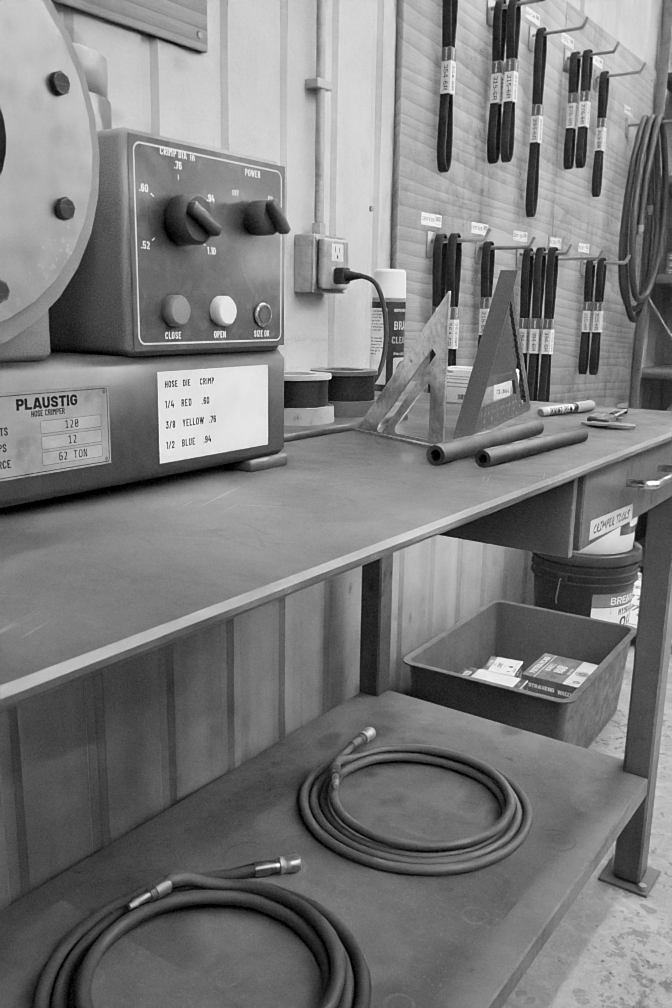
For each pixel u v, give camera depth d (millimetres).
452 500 776
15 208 599
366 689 1896
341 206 1703
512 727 1753
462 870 1289
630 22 2834
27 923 1175
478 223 2131
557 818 1440
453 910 1215
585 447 1093
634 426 1247
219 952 1128
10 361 653
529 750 1663
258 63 1461
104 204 719
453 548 2309
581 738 2042
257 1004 1045
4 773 1252
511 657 2479
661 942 1476
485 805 1475
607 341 3017
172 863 1308
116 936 1111
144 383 756
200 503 748
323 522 689
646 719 1551
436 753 1599
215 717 1606
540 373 2352
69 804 1348
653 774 1581
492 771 1525
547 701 1878
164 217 741
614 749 2130
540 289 2338
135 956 1119
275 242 862
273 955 1125
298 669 1802
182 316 760
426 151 1892
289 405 1173
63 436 694
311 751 1646
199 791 1504
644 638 1528
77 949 1103
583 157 2451
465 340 2161
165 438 785
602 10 2633
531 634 2440
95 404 716
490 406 1226
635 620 2794
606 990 1369
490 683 1935
